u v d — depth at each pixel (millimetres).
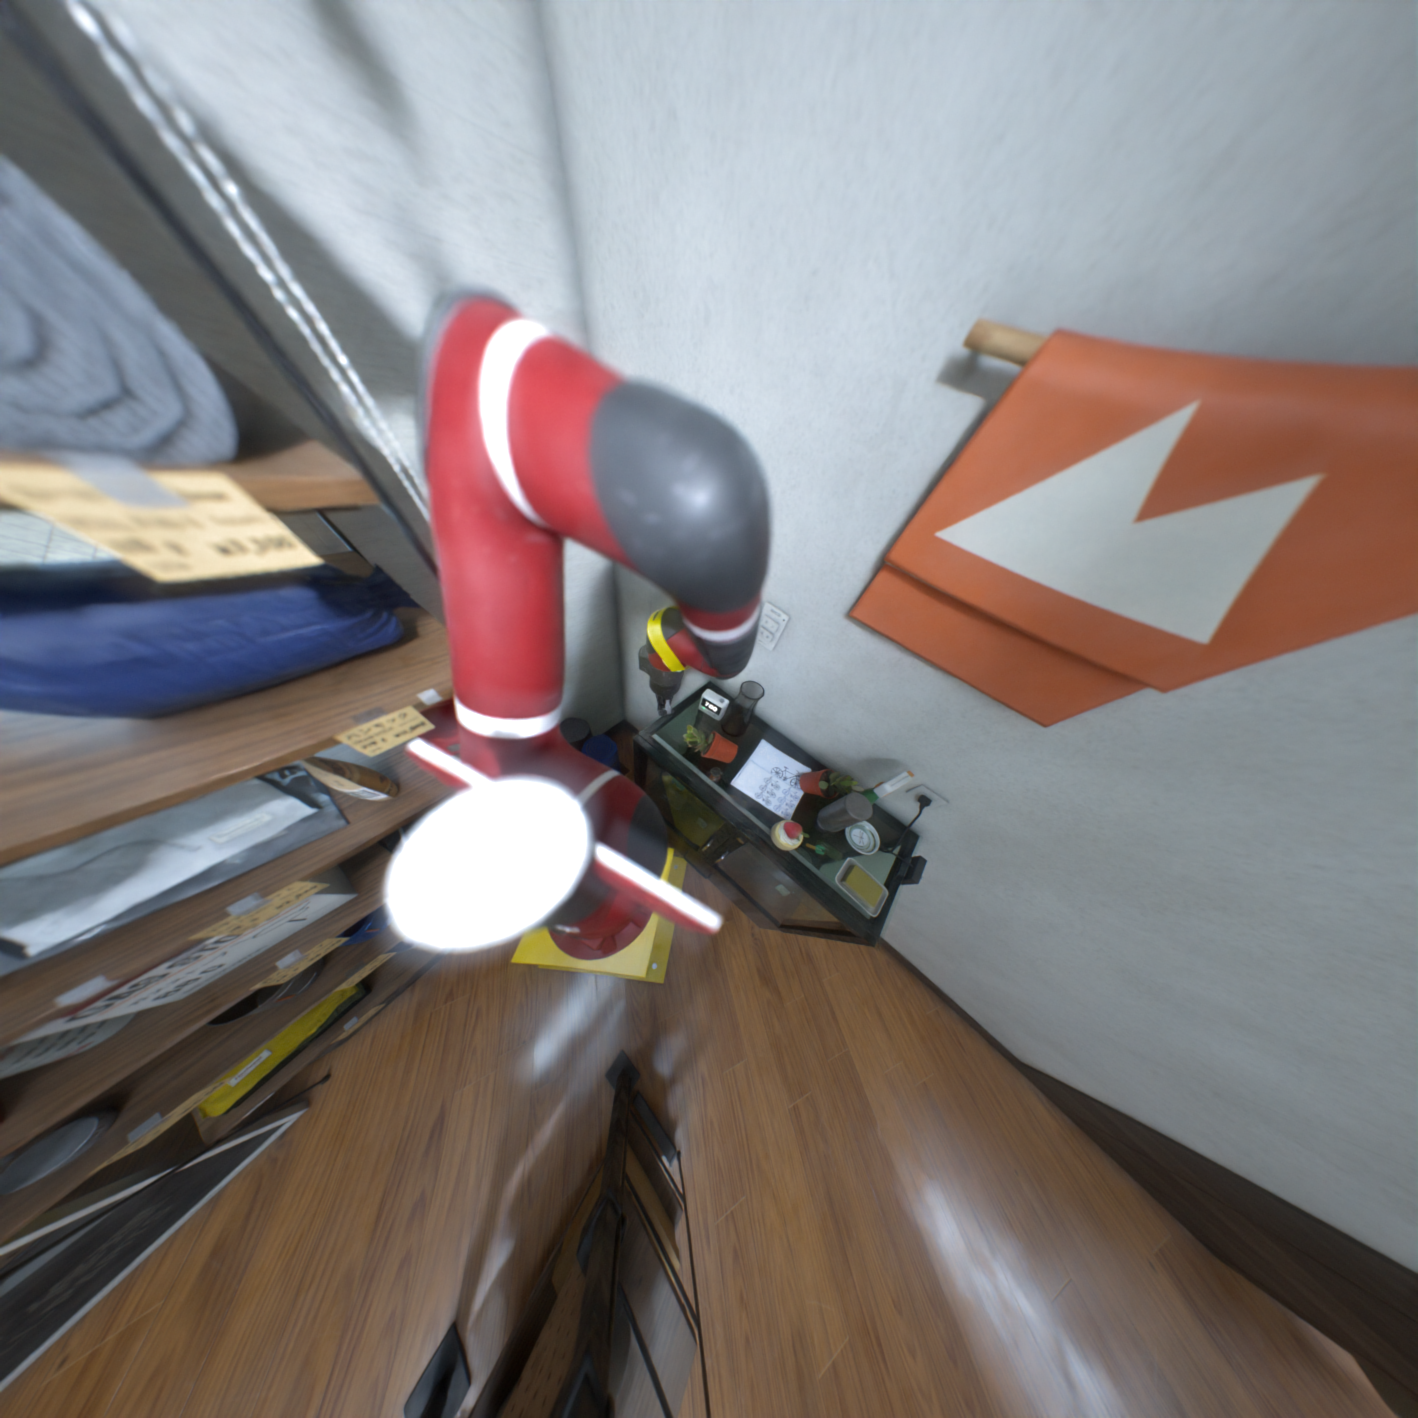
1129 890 689
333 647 404
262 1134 1035
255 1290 995
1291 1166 918
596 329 665
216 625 347
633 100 498
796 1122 1234
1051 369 352
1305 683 430
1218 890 608
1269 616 371
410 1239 1031
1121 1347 1219
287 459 274
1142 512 366
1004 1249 1232
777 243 464
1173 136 331
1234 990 710
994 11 351
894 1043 1401
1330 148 314
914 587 542
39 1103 554
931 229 396
